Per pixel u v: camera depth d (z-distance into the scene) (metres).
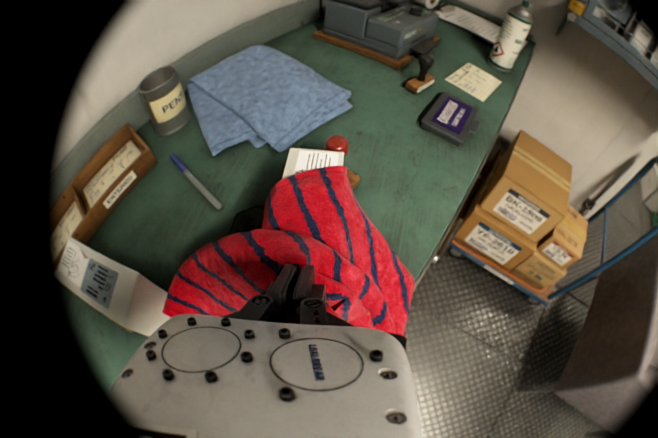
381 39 0.527
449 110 0.475
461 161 0.437
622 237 1.649
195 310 0.248
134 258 0.281
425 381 1.067
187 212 0.328
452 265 1.363
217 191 0.351
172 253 0.297
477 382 1.079
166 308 0.229
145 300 0.202
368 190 0.385
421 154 0.432
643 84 0.655
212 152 0.370
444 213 0.383
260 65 0.455
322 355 0.084
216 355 0.074
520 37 0.540
